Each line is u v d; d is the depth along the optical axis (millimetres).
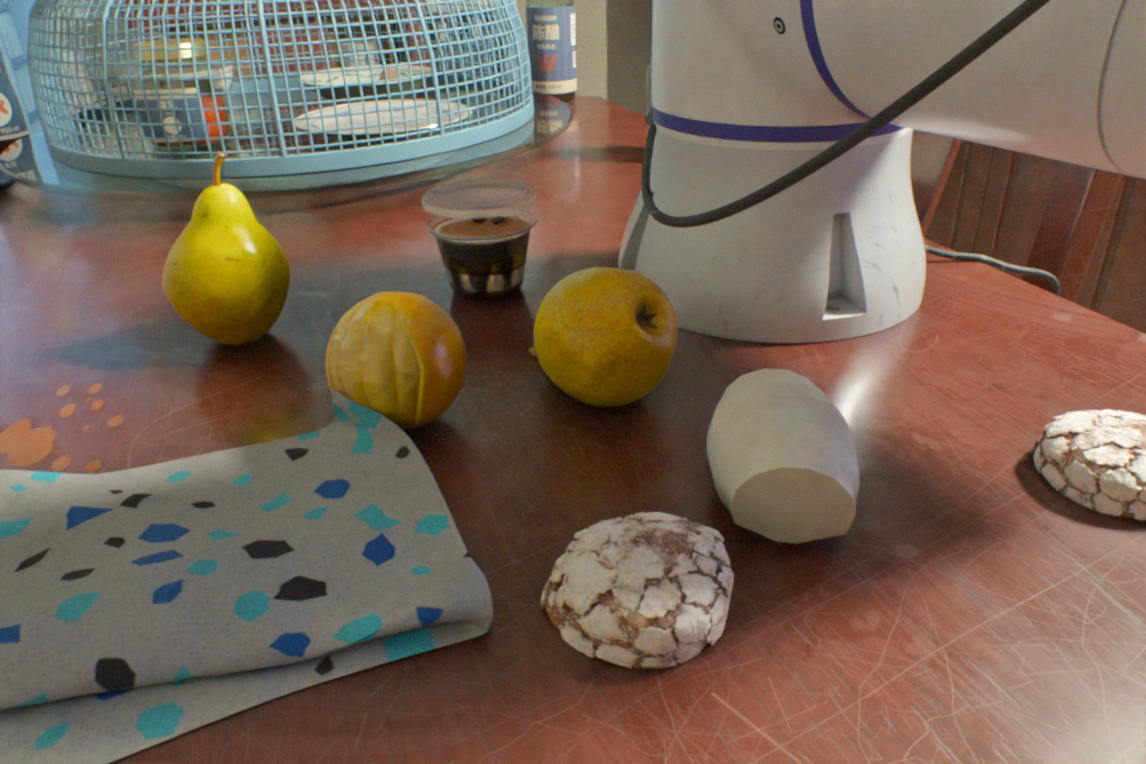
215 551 312
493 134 834
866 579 310
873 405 423
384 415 388
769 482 310
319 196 804
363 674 277
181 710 264
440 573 311
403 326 380
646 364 394
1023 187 1956
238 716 263
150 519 335
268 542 324
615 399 407
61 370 485
